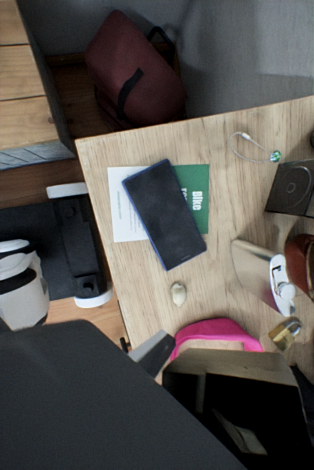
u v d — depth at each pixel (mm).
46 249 957
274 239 368
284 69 488
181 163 310
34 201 1059
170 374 76
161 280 345
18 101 588
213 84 763
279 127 325
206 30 735
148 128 292
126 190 294
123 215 310
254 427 62
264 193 345
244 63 599
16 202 1046
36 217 920
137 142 293
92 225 961
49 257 967
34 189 1047
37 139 615
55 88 901
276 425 60
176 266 334
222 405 67
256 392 64
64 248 956
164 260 327
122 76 614
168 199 307
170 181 302
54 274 988
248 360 86
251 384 65
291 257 359
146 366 57
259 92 569
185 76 956
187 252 331
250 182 336
